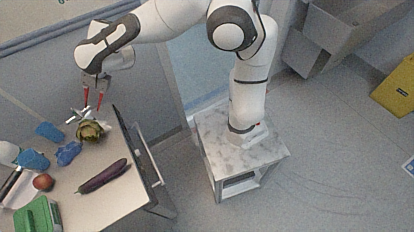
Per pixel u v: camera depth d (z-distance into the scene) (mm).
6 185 726
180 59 2442
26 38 743
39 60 828
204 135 1034
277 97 2048
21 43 747
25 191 786
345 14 1621
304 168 1646
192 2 428
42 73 873
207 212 1518
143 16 471
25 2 672
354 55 2167
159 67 1204
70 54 877
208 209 1529
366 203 1476
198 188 1617
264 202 1529
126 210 728
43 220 660
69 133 921
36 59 820
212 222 1479
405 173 1570
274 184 1595
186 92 2158
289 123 1879
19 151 800
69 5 741
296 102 2000
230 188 1458
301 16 1576
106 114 966
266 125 1042
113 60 588
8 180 734
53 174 819
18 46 748
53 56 846
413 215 1410
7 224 725
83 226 707
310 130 1827
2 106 883
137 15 472
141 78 1193
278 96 2054
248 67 563
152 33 489
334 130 1811
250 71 573
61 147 847
